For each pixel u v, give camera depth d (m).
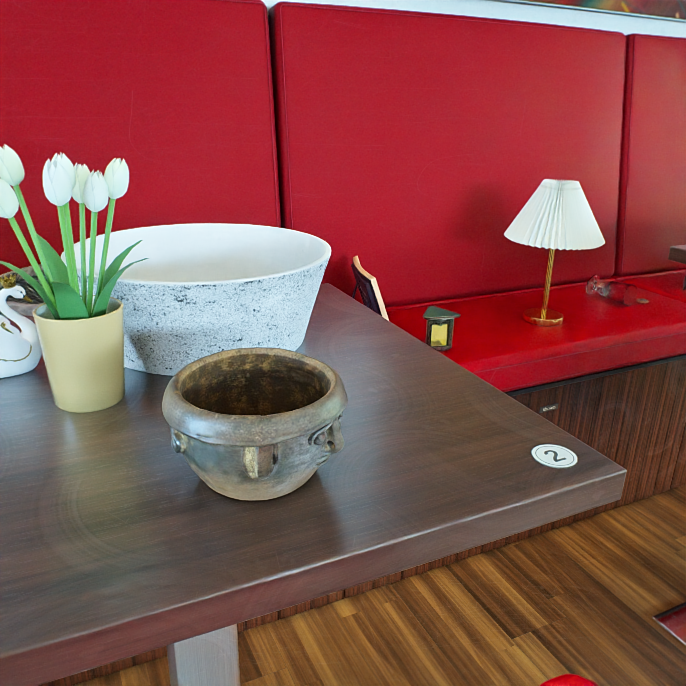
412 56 1.943
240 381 0.593
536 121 2.184
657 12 2.361
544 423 0.654
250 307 0.710
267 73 1.773
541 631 1.759
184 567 0.444
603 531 2.175
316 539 0.476
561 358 1.807
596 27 2.331
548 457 0.590
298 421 0.476
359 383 0.734
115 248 0.895
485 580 1.944
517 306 2.126
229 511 0.505
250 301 0.705
